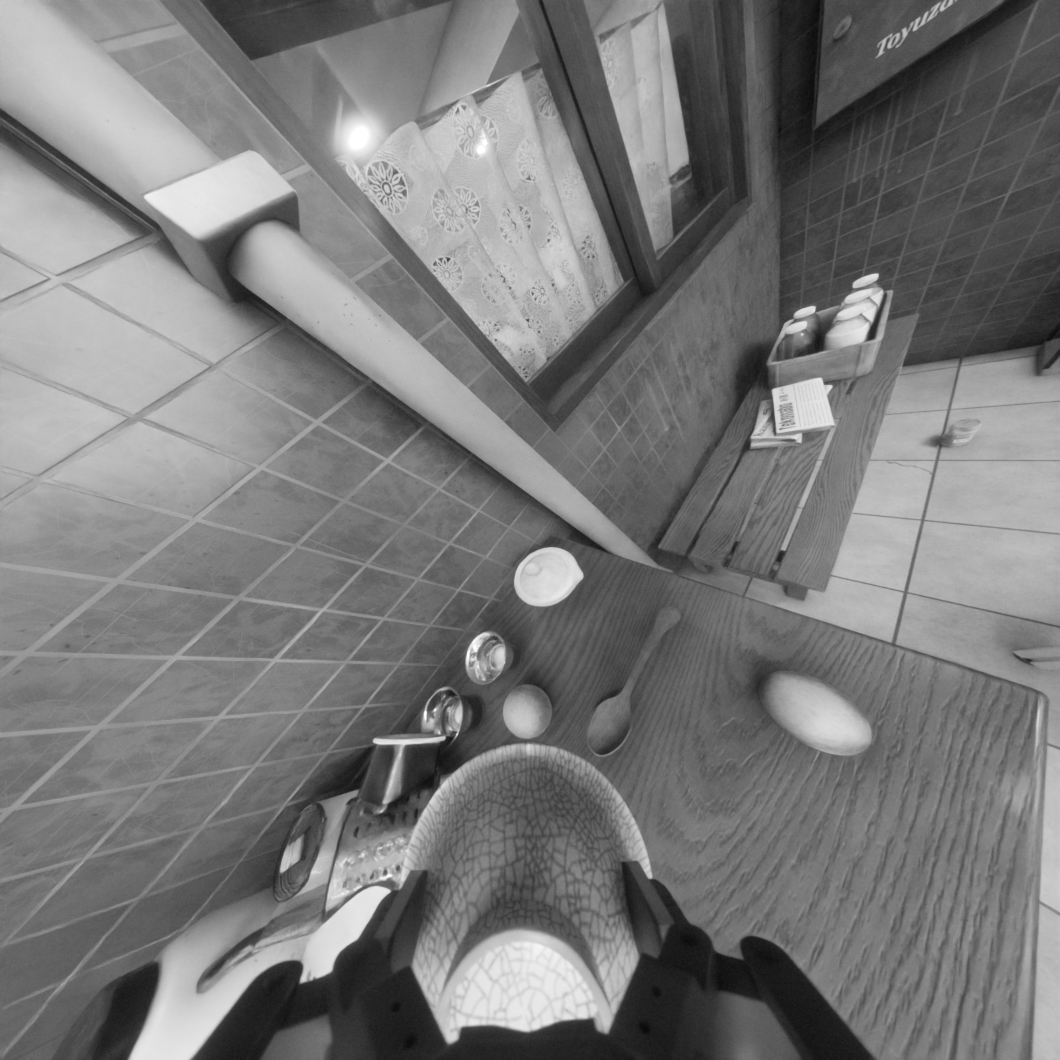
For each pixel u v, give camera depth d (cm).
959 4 48.1
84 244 16.6
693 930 7.6
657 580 34.0
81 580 19.3
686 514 77.1
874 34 53.0
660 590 33.0
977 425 76.1
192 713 24.7
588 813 11.8
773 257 91.2
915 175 70.5
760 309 94.9
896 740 18.1
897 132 66.4
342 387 26.1
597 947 8.6
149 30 16.3
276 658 27.9
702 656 26.6
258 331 21.9
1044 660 50.8
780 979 6.5
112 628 20.7
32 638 18.6
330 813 28.6
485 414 28.6
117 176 13.9
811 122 69.9
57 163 15.5
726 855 18.8
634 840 12.1
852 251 86.7
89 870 22.9
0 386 16.0
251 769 28.7
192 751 25.3
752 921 16.8
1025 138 61.0
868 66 55.8
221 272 17.3
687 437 80.6
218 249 15.7
